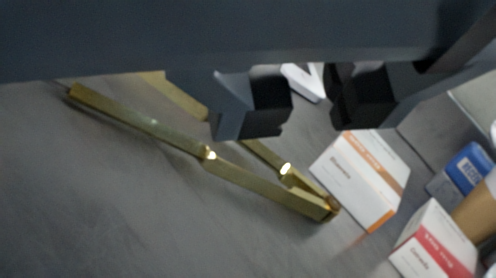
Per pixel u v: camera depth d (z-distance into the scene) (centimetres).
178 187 32.3
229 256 30.9
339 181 44.9
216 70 8.7
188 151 33.8
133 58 6.6
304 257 36.0
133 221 27.7
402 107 11.5
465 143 69.0
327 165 44.9
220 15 6.0
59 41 6.0
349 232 42.8
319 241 38.8
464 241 51.2
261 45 6.7
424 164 71.1
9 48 5.9
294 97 55.1
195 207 32.0
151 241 27.6
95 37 6.0
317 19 6.4
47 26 5.7
